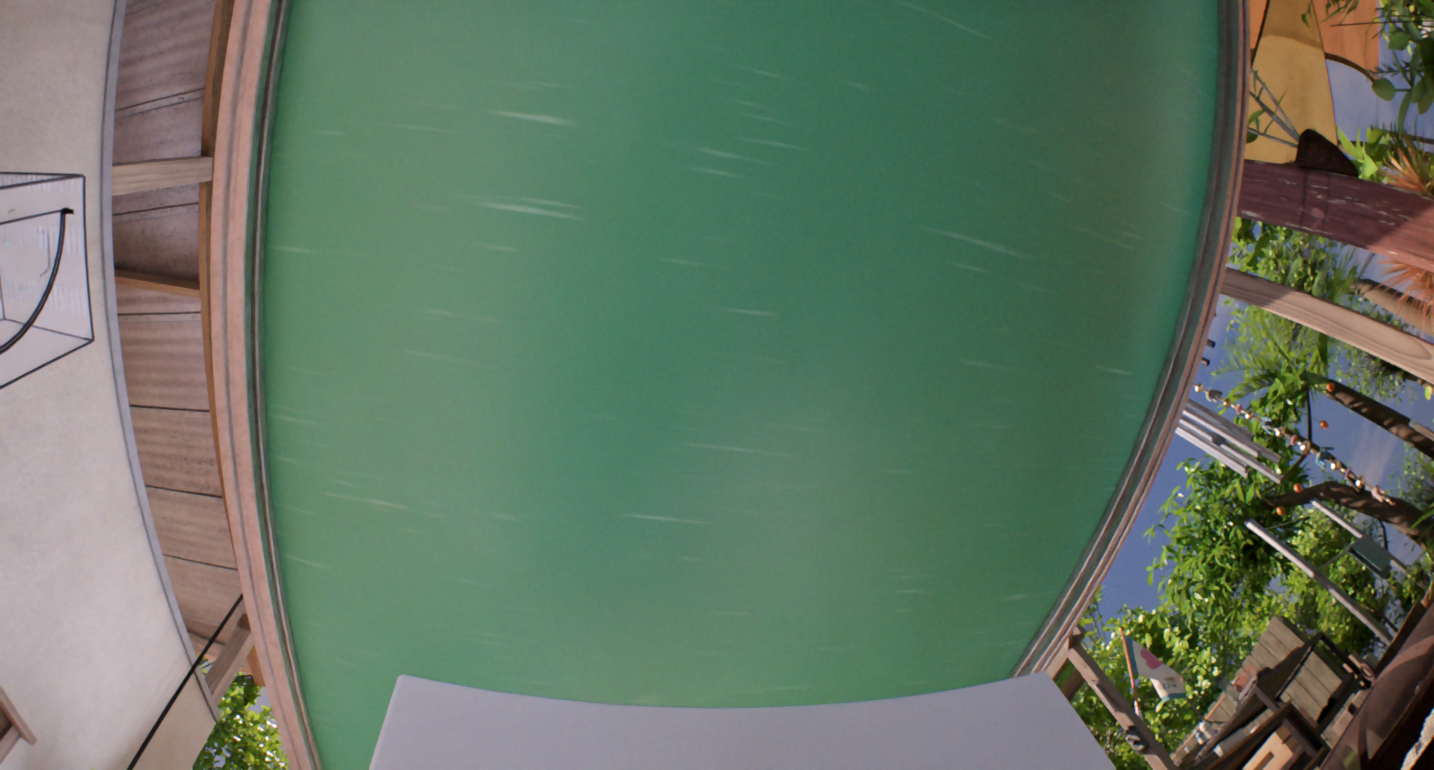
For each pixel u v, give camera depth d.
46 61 0.989
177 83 1.948
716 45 0.379
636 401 0.443
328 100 0.385
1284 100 1.381
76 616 1.178
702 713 0.170
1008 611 0.520
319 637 0.512
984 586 0.506
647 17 0.374
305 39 0.373
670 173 0.401
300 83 0.381
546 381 0.439
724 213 0.408
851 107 0.388
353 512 0.470
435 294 0.422
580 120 0.392
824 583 0.493
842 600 0.500
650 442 0.452
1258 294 1.064
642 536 0.475
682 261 0.417
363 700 0.538
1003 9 0.365
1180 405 0.424
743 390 0.442
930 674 0.540
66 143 1.137
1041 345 0.436
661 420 0.447
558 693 0.528
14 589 0.943
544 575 0.485
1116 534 0.462
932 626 0.517
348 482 0.462
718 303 0.424
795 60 0.381
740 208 0.407
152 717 1.450
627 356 0.434
